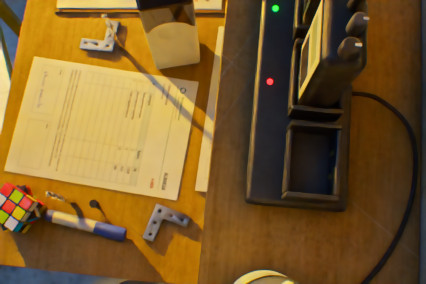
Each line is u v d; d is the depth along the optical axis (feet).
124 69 2.751
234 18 1.573
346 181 1.384
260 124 1.417
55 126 2.677
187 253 2.535
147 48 2.778
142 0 2.088
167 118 2.687
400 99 1.516
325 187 1.378
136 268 2.518
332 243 1.421
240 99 1.515
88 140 2.660
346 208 1.443
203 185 2.602
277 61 1.458
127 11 2.817
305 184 1.379
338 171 1.291
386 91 1.521
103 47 2.765
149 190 2.602
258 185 1.379
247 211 1.441
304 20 1.400
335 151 1.312
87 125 2.678
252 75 1.532
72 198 2.595
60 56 2.768
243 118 1.502
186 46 2.513
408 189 1.455
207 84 2.732
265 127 1.415
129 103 2.706
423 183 1.450
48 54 2.770
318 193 1.374
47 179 2.616
